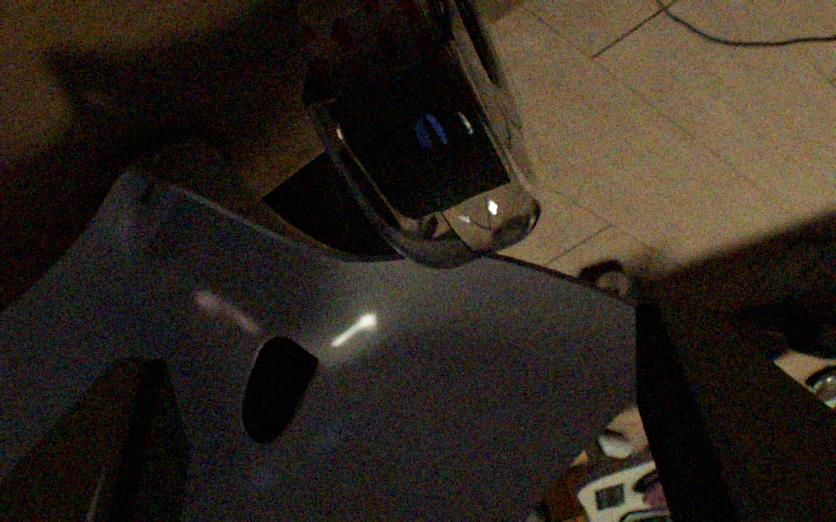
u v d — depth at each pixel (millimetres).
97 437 101
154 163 273
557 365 295
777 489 83
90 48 252
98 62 256
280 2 252
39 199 290
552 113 1497
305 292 282
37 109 264
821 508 80
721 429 91
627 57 1434
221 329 291
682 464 97
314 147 294
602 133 1549
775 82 1528
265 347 388
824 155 1690
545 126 1515
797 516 80
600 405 296
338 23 190
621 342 278
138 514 98
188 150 271
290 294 281
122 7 245
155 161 274
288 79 272
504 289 280
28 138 271
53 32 246
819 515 79
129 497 98
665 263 1852
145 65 260
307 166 393
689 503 96
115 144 279
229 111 277
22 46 247
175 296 291
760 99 1552
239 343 292
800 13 1423
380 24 188
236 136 285
